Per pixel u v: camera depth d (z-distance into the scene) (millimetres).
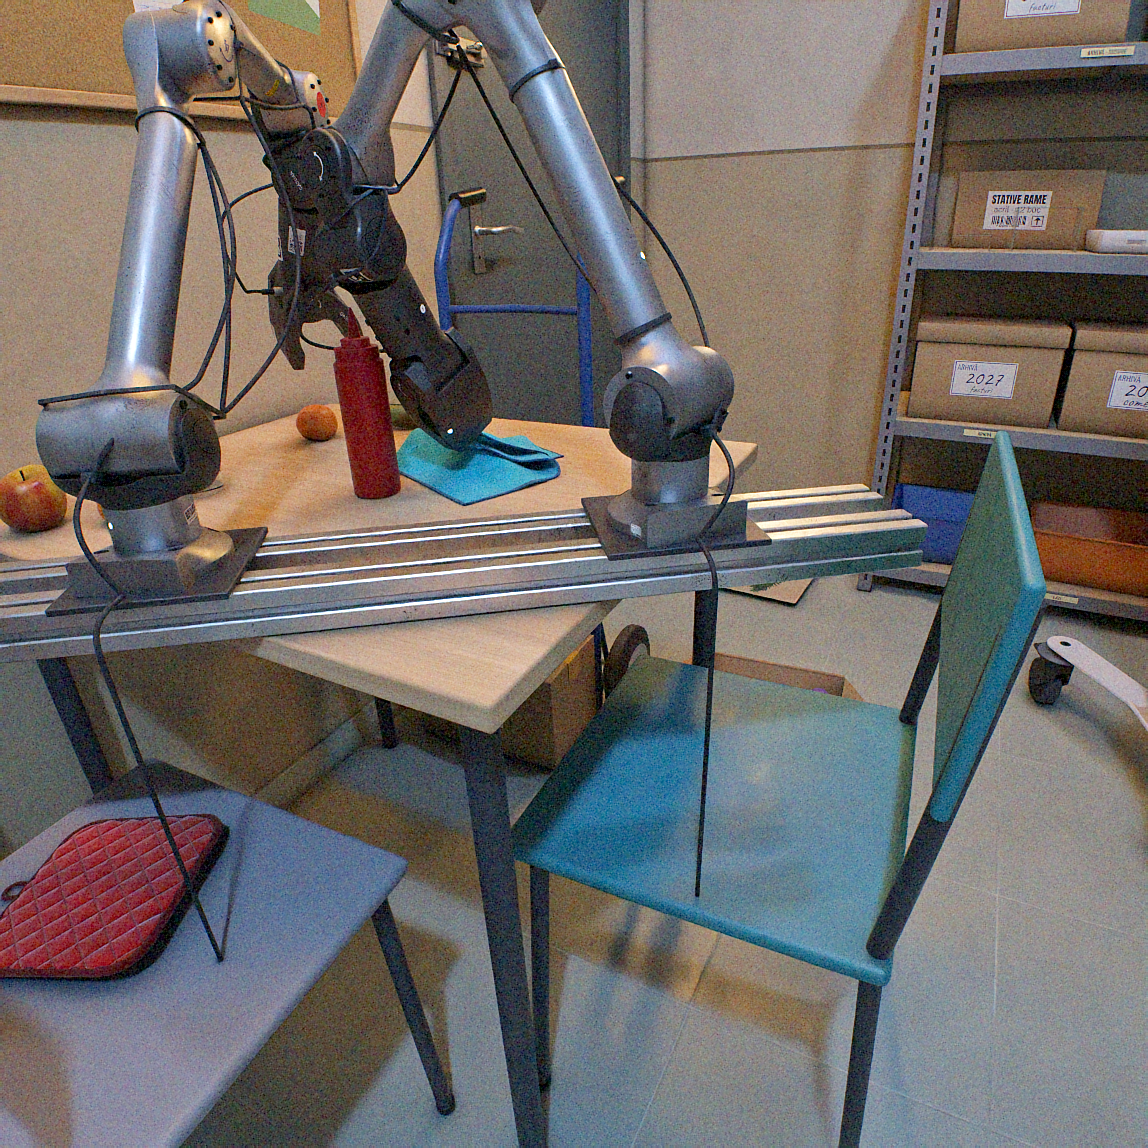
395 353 764
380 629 561
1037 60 1479
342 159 634
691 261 2410
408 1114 902
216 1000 580
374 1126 889
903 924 574
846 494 678
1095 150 1797
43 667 902
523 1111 768
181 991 587
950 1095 891
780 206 2214
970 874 1209
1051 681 1549
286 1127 888
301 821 766
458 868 1272
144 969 606
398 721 1667
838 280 2224
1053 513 2099
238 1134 879
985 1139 840
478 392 831
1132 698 1345
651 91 2248
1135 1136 824
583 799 784
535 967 816
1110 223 1845
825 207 2157
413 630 557
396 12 563
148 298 528
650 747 858
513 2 503
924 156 1651
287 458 1007
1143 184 1777
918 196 1690
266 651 564
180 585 522
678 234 2394
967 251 1698
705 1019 1006
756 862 696
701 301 2449
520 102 533
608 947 1119
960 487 2298
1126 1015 965
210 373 1118
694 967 1081
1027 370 1769
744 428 2559
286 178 810
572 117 526
